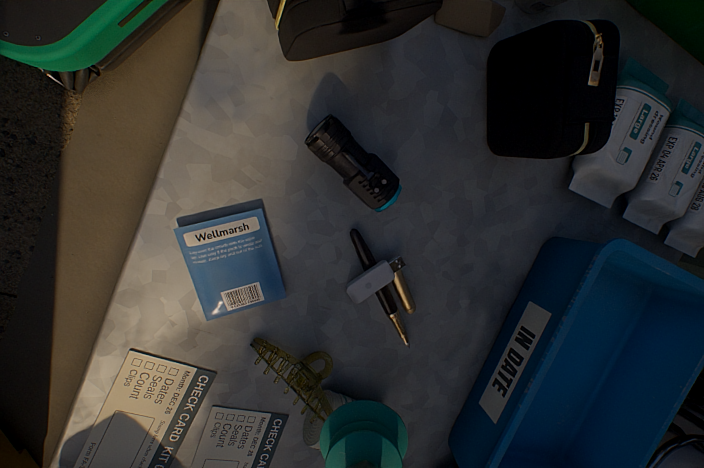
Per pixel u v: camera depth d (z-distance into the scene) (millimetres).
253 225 320
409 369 420
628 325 507
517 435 497
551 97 284
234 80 296
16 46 610
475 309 426
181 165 300
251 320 350
